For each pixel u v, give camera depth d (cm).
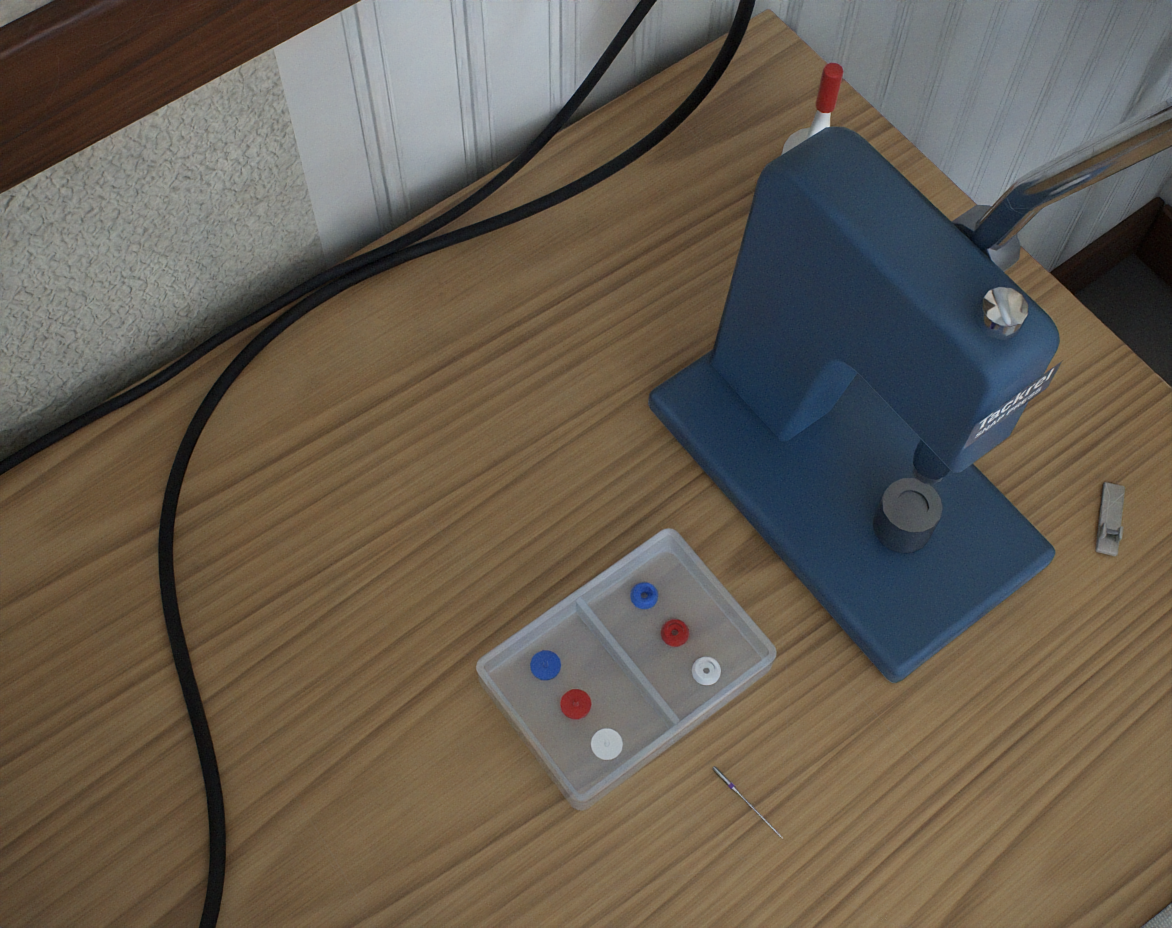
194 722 58.4
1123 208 150.9
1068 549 62.8
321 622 60.9
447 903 55.9
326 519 63.0
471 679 59.9
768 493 62.0
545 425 65.1
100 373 66.5
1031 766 58.6
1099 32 111.7
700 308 68.0
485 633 60.8
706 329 67.5
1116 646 60.9
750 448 62.9
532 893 56.2
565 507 63.4
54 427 67.3
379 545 62.5
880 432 63.4
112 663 60.0
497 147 73.0
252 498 63.4
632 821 57.4
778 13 80.4
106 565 61.9
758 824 57.4
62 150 53.7
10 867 56.3
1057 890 56.4
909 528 59.2
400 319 67.5
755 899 56.2
